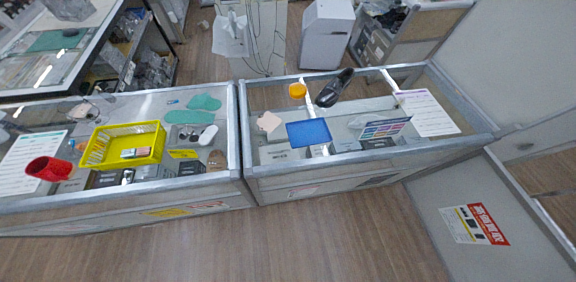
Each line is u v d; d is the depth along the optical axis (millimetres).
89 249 1345
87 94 1286
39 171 665
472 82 898
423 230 1421
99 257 1319
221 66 2447
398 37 1707
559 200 1546
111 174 862
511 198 839
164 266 1293
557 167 1704
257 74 2140
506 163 1541
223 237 1390
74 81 1002
